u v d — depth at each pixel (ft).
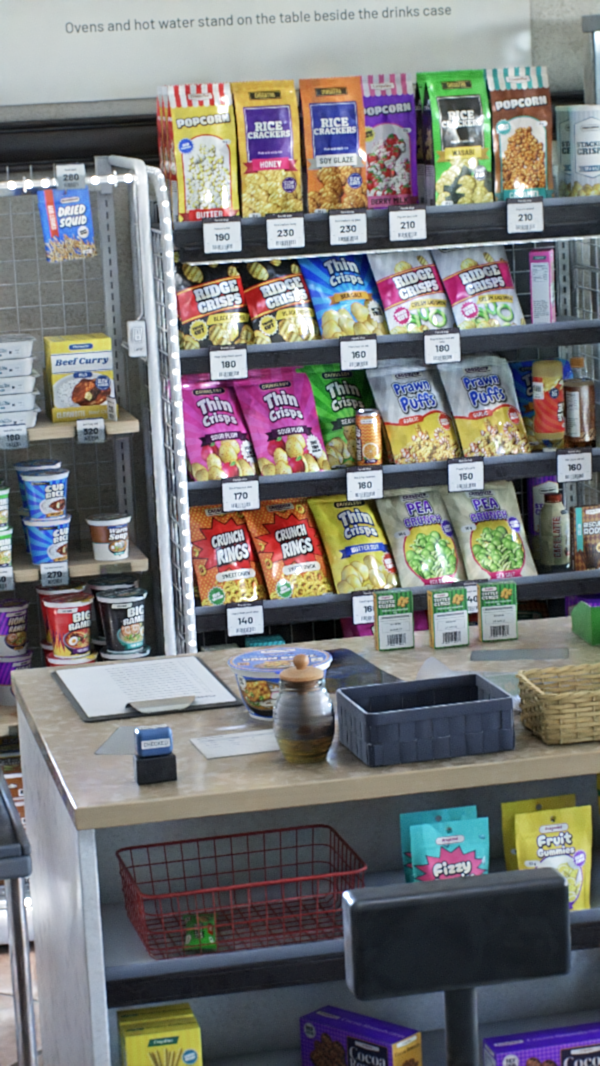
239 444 17.728
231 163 17.042
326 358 17.520
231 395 17.913
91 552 17.939
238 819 11.778
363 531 18.126
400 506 18.237
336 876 11.924
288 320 17.602
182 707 11.784
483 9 18.901
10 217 18.064
